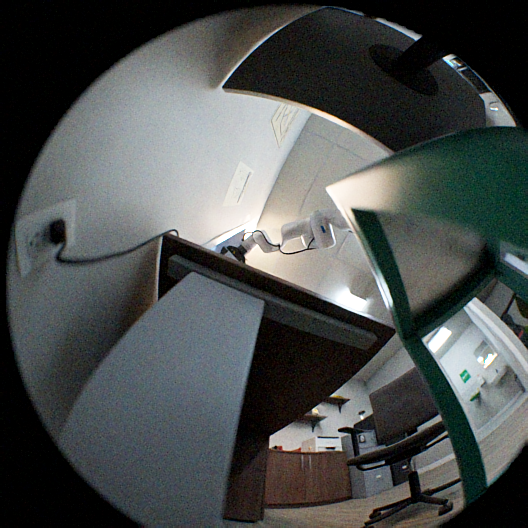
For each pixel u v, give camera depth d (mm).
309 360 515
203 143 312
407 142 237
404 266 278
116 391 98
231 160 521
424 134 216
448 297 306
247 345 255
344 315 436
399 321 292
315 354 502
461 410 129
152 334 185
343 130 1388
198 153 322
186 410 133
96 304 189
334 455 1358
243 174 720
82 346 148
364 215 212
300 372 545
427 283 291
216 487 72
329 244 722
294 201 1808
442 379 197
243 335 269
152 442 81
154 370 149
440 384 193
